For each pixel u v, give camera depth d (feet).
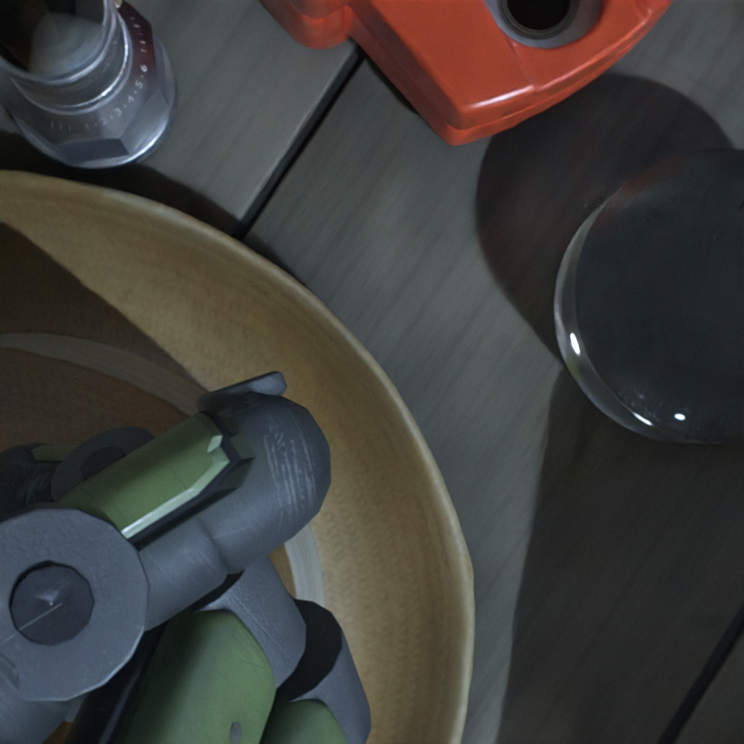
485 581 1.207
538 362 1.220
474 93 1.067
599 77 1.238
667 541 1.214
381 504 1.195
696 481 1.218
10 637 0.359
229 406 0.388
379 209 1.224
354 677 0.503
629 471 1.217
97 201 1.163
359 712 0.509
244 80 1.229
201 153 1.224
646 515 1.215
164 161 1.222
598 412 1.219
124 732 0.393
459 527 1.139
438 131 1.175
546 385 1.219
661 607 1.211
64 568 0.362
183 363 1.205
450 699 1.142
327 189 1.224
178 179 1.222
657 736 1.204
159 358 1.202
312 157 1.225
